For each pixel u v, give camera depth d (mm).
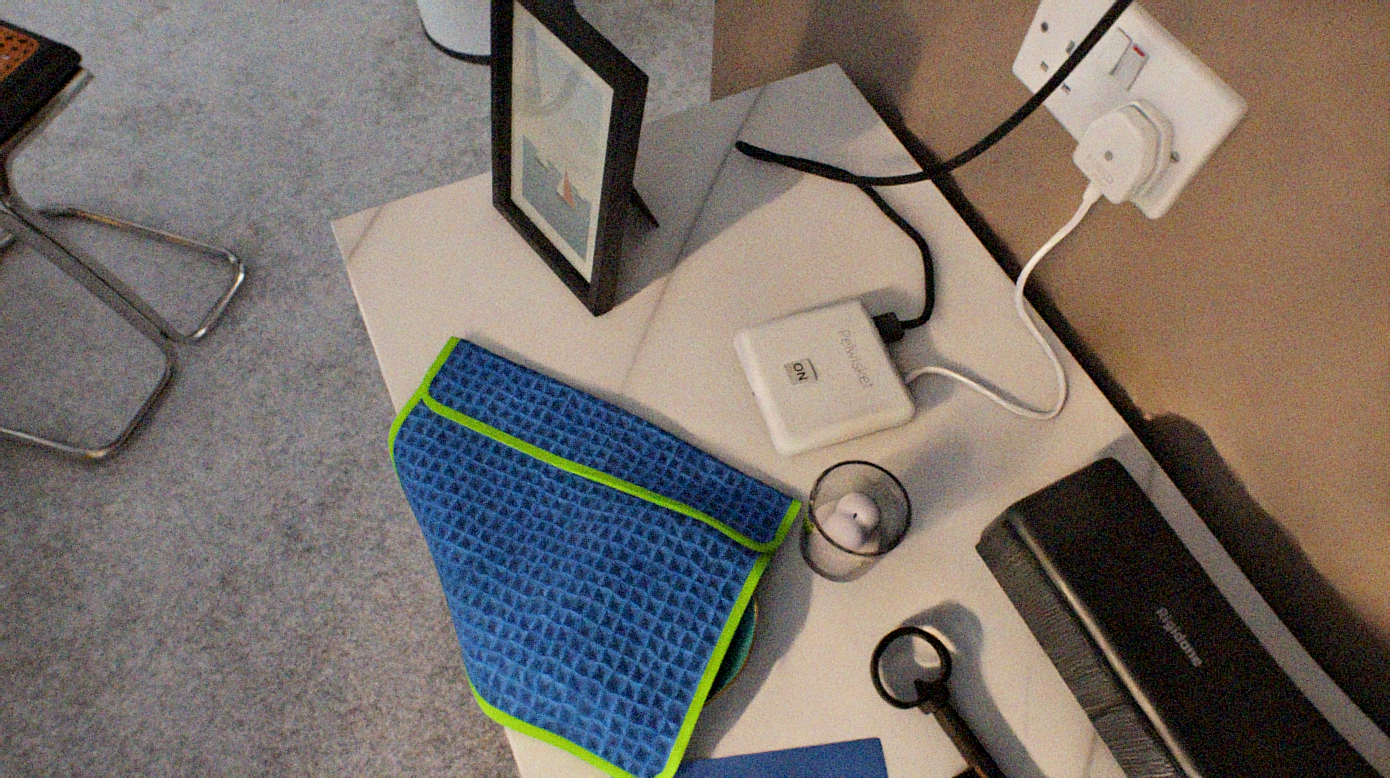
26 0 1733
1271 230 410
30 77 984
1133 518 429
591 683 413
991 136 440
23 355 1337
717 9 918
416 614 1159
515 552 463
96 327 1368
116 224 1457
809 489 497
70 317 1375
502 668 431
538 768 417
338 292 1420
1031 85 513
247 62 1691
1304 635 488
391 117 1627
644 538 449
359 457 1272
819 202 609
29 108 984
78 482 1234
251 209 1502
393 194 1531
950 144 626
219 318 1376
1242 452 479
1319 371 415
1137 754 397
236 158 1561
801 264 581
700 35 1778
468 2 1587
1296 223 397
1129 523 428
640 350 541
